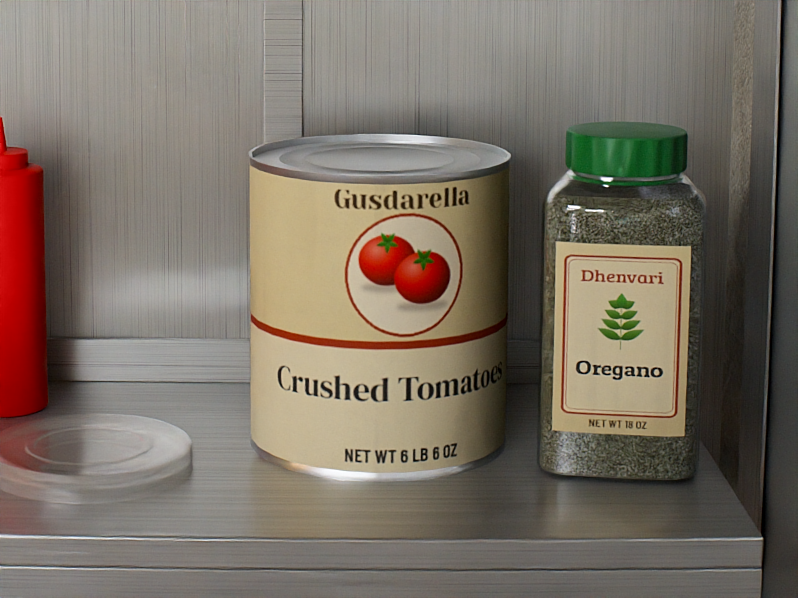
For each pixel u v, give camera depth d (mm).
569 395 1068
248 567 990
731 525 999
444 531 996
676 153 1057
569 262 1060
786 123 1106
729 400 1256
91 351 1280
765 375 1134
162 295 1280
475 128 1262
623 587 986
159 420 1195
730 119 1257
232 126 1266
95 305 1282
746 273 1187
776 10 1110
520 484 1071
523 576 987
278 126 1263
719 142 1259
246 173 1269
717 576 985
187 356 1279
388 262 1063
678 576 985
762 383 1140
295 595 991
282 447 1103
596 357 1062
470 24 1254
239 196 1271
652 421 1060
